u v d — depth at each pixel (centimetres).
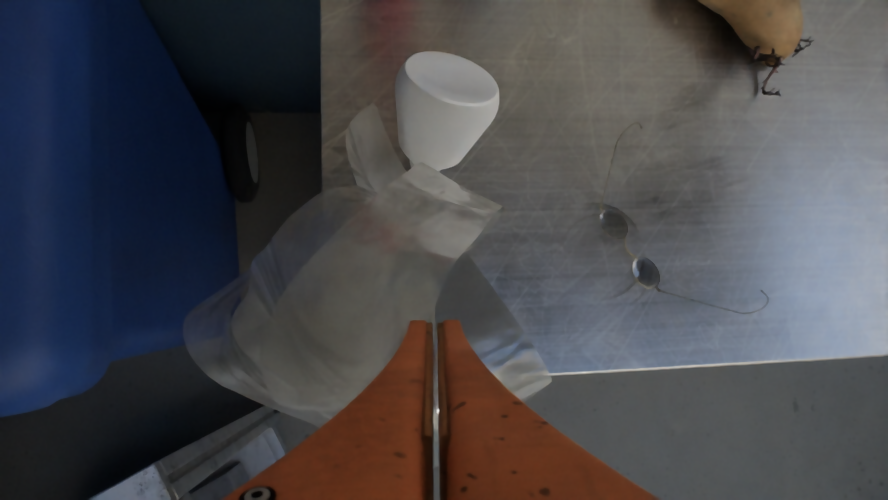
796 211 45.3
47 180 38.4
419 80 28.8
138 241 57.8
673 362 41.8
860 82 48.3
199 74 110.8
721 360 42.2
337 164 41.4
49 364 36.7
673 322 42.3
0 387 35.2
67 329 37.7
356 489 6.5
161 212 66.7
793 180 45.8
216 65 107.8
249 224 124.9
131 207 56.6
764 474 128.9
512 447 7.3
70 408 113.9
